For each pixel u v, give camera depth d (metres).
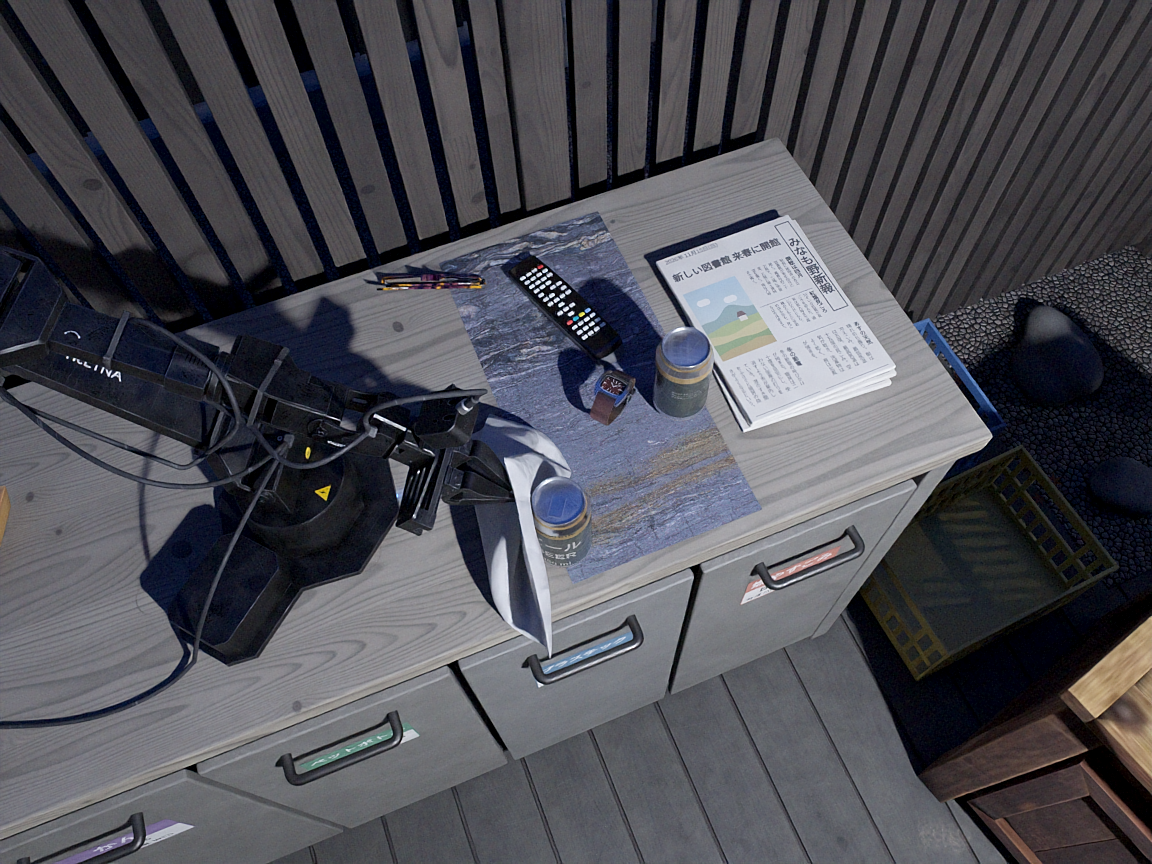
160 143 2.911
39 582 1.021
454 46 1.038
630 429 1.088
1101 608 1.871
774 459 1.063
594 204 1.264
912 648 1.838
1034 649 1.836
